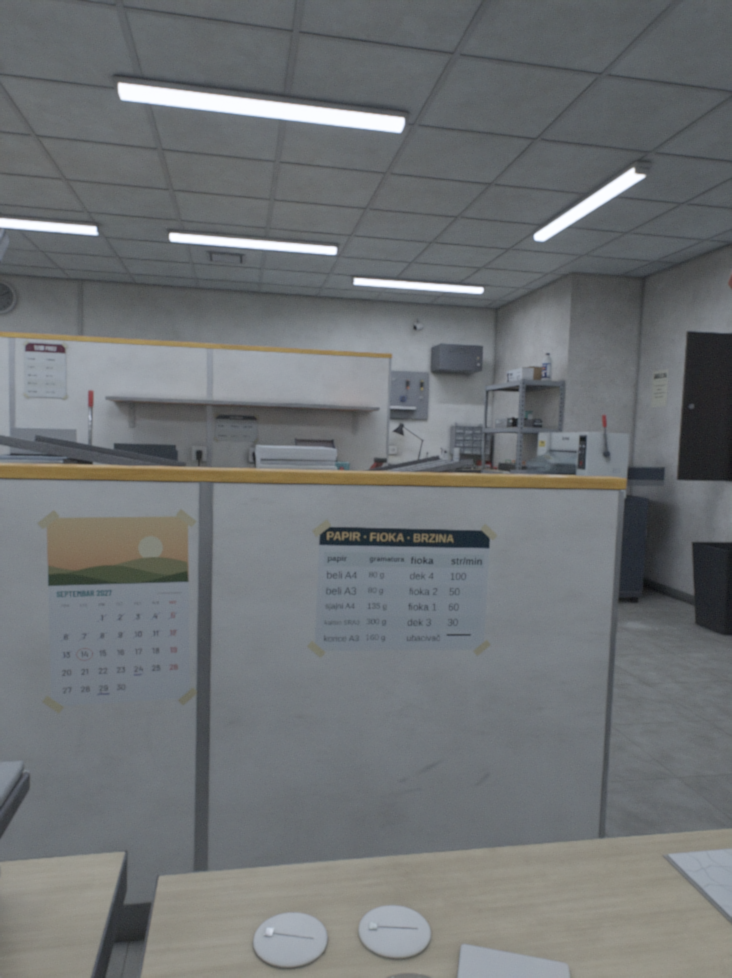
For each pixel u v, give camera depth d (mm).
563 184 3853
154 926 534
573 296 5812
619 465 5000
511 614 1716
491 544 1691
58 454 1784
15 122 3297
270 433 4110
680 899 586
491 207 4264
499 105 2974
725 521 4881
